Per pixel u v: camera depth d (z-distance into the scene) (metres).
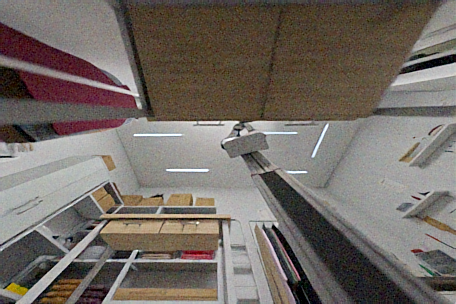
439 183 1.590
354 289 0.244
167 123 2.454
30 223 1.093
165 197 2.917
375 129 2.220
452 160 1.502
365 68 0.324
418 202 1.651
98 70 0.628
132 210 2.299
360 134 2.450
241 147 1.048
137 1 0.293
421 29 0.286
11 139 0.404
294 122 2.430
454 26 0.322
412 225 1.809
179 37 0.296
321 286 0.260
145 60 0.318
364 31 0.288
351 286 0.248
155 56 0.314
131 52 0.341
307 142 2.645
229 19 0.280
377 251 0.283
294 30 0.288
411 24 0.282
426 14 0.274
